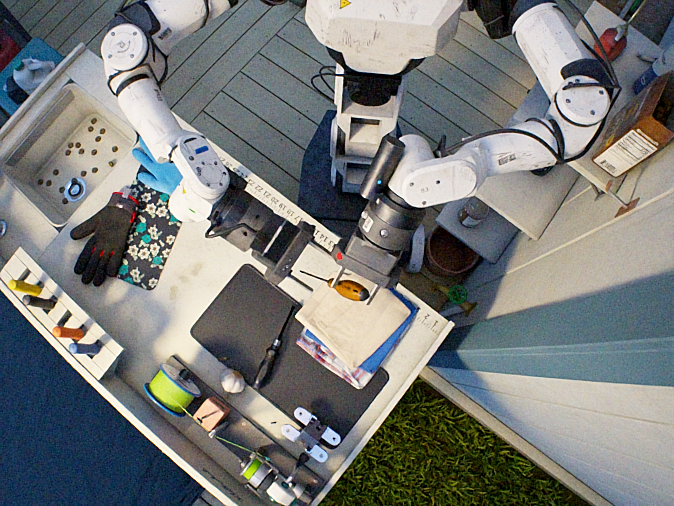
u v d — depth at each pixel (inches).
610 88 25.08
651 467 33.95
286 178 83.85
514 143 26.13
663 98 30.09
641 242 24.06
